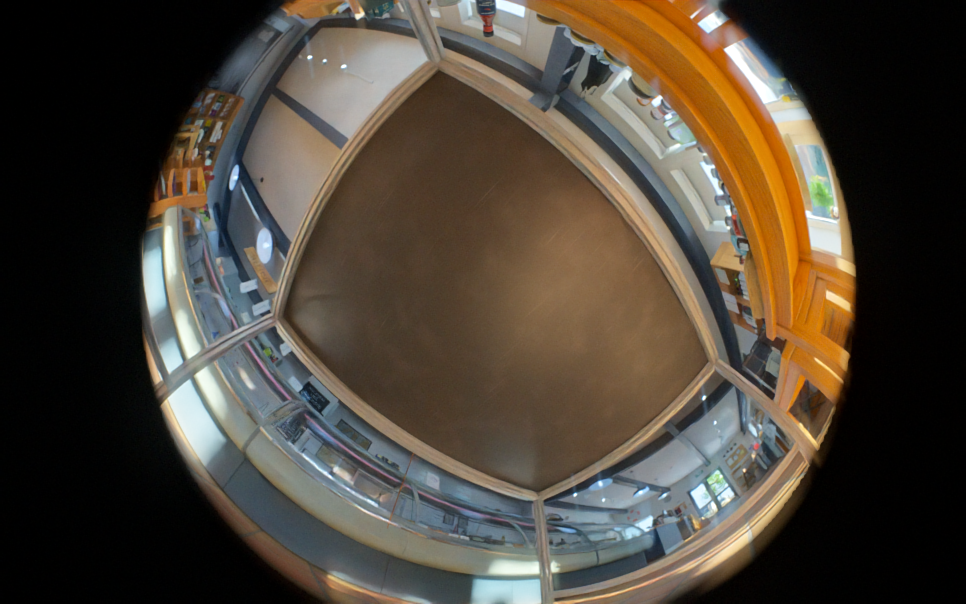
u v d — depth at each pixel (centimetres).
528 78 157.5
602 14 11.2
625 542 115.4
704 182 130.4
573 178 50.0
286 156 204.3
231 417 39.8
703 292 220.3
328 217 52.7
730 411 296.4
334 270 56.6
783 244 15.4
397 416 69.4
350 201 51.7
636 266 54.9
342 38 125.1
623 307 57.8
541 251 54.7
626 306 57.8
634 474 376.8
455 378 64.0
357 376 65.6
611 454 73.1
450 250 55.0
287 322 61.8
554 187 50.7
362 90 173.9
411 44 148.3
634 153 161.0
